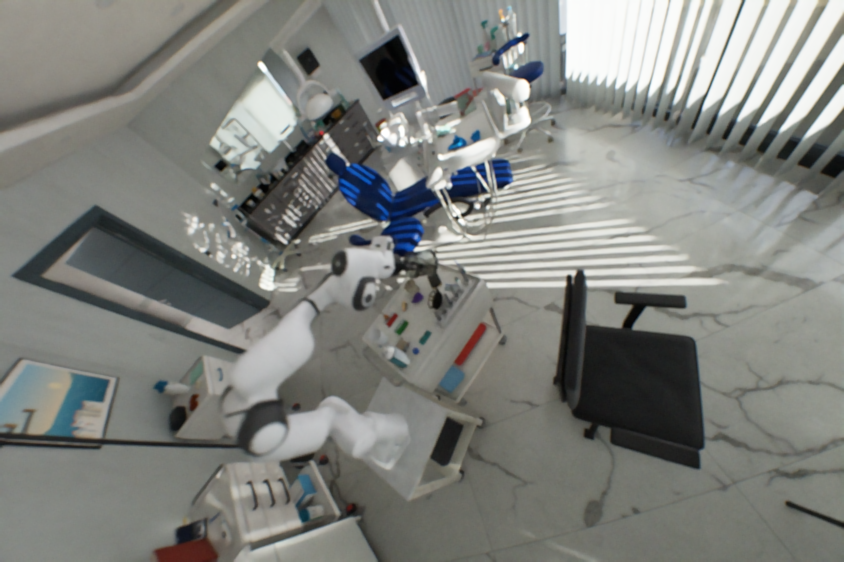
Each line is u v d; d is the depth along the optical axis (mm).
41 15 1127
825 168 1248
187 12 2330
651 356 961
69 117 1768
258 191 4010
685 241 1483
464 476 1447
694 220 1513
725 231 1397
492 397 1599
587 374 1043
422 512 1452
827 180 1246
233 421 468
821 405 912
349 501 1690
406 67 1688
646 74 1823
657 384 912
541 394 1472
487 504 1325
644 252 1575
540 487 1255
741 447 978
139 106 2702
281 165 4025
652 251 1553
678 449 672
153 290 3002
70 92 1854
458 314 1039
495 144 1198
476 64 2573
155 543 1107
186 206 3159
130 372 1883
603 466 1177
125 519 1107
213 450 1807
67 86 1763
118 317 1985
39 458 1063
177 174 3253
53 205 1887
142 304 4523
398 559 1381
